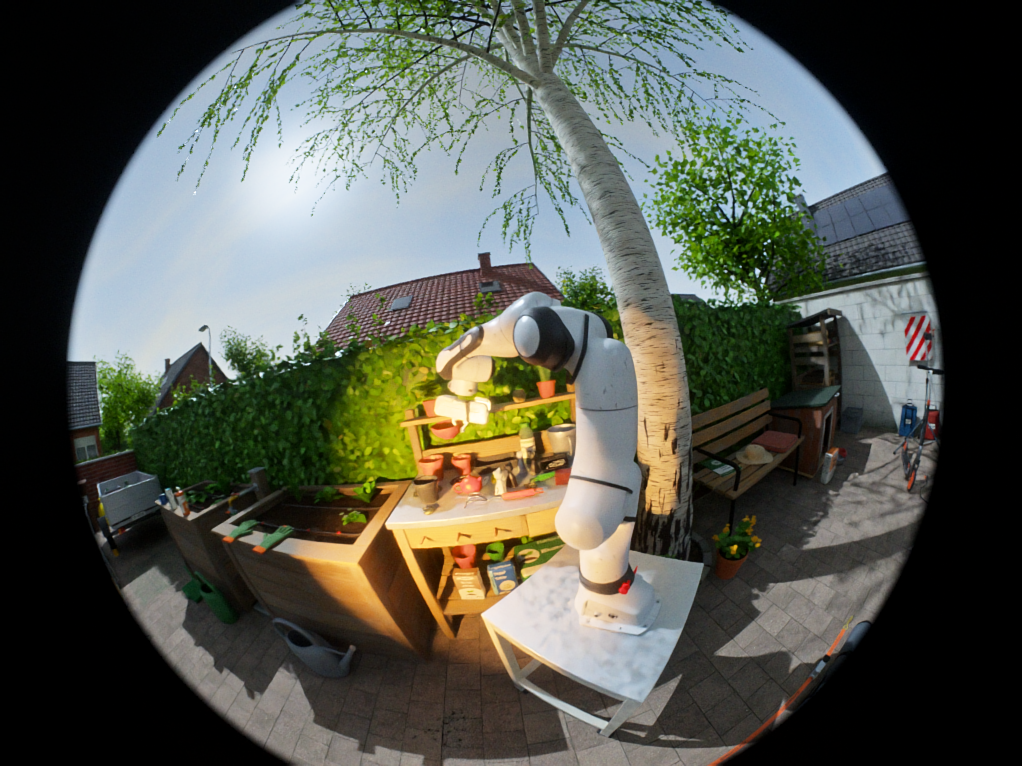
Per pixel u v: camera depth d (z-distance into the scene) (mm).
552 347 375
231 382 1262
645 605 339
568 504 363
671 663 423
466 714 365
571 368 403
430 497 913
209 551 529
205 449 1242
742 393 1668
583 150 821
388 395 1439
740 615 457
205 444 1264
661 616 326
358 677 465
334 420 1413
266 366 1294
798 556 494
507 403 1292
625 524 411
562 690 467
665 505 945
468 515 805
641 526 1058
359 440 1433
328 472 1369
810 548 461
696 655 397
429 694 459
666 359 886
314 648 441
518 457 1126
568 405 1512
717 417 1371
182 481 1163
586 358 373
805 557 444
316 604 606
